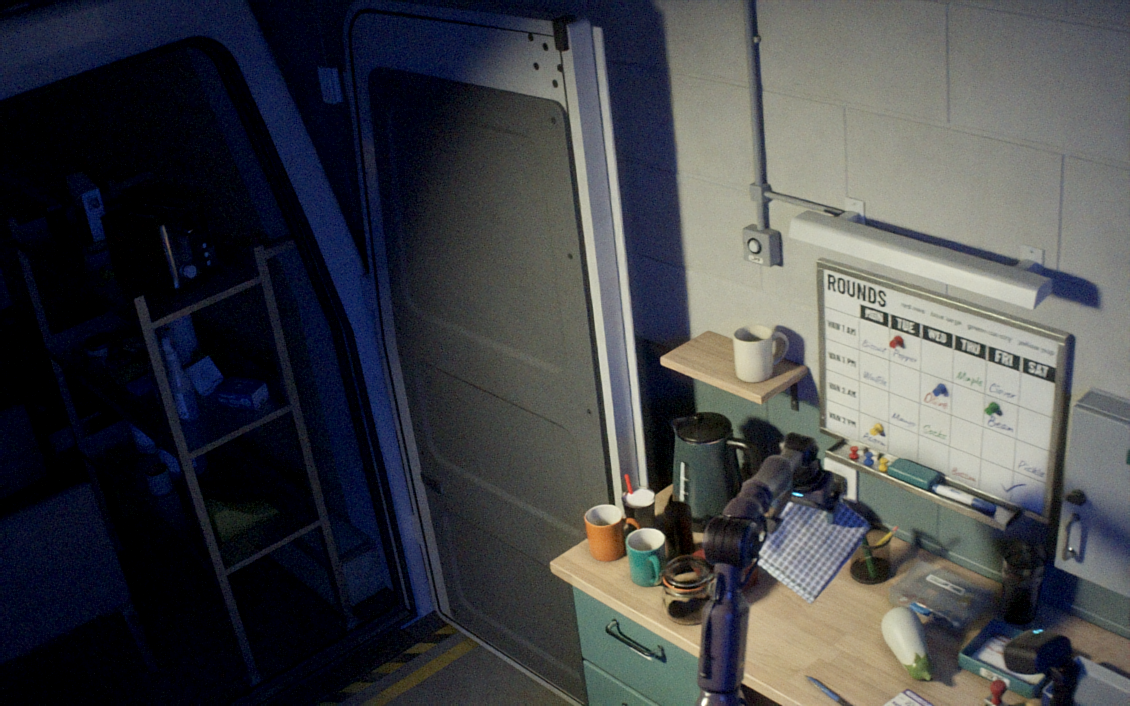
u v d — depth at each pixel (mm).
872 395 2521
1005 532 2403
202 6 3187
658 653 2586
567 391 2907
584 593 2713
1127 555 2096
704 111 2587
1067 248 2057
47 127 4897
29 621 3495
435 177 2977
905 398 2456
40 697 3774
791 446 2041
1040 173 2042
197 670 3837
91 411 5436
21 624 3480
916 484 2445
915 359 2398
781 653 2369
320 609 4055
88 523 3539
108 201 4110
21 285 6298
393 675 3736
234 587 4205
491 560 3522
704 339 2804
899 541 2620
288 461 4340
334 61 3596
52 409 5495
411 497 3736
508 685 3645
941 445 2429
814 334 2601
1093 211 1990
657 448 3163
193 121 3697
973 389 2315
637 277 2961
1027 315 2175
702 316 2843
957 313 2277
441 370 3292
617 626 2665
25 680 3853
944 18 2065
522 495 3257
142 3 3075
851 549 2158
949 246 2254
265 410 3570
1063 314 2115
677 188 2740
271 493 3924
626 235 2932
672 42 2575
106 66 3026
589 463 2957
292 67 3794
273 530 3743
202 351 3792
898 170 2272
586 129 2542
